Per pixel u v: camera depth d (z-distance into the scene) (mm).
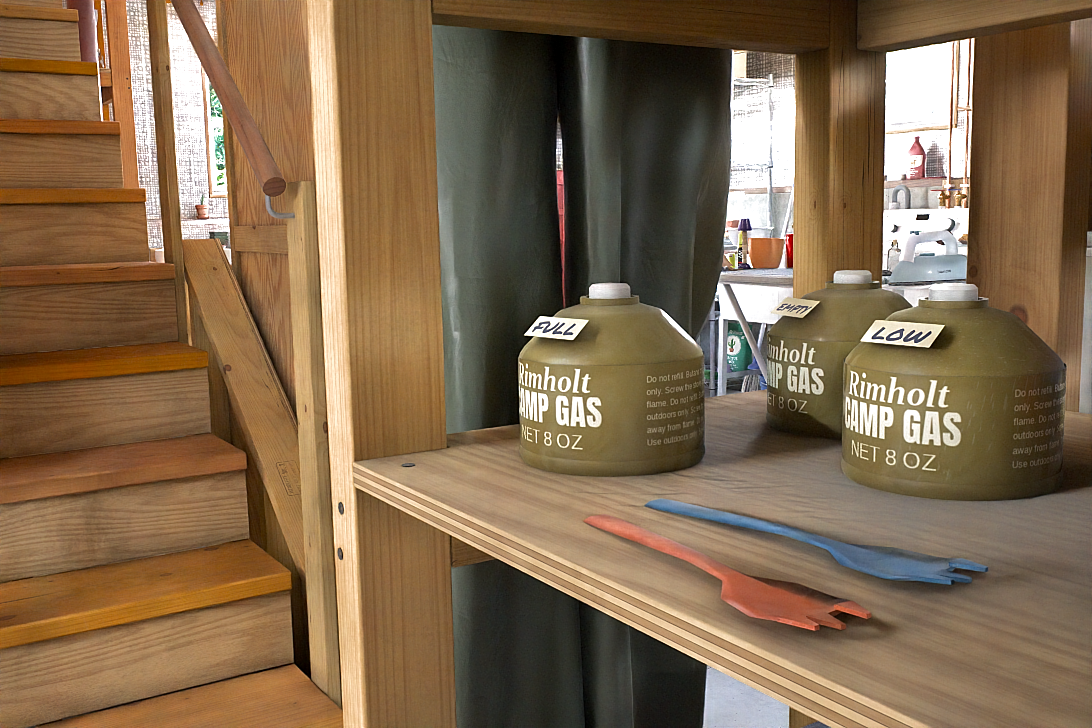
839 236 840
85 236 2830
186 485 2278
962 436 516
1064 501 519
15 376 2296
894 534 472
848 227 844
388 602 663
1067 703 309
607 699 829
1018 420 515
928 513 504
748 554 449
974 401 513
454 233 741
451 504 539
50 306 2568
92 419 2405
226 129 2751
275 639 2150
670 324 612
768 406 717
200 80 6098
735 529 485
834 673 332
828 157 826
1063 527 477
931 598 394
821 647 352
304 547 2065
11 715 1903
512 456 644
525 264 786
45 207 2772
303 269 1930
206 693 2042
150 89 5958
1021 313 911
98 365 2383
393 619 666
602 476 589
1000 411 513
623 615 416
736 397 831
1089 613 376
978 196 936
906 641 355
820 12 805
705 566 419
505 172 749
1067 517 492
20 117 3173
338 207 622
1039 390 517
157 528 2255
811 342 671
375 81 624
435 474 603
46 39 3416
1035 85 882
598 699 833
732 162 6220
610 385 580
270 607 2138
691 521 499
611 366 578
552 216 807
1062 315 887
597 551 458
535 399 604
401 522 662
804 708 337
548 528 493
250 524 2813
